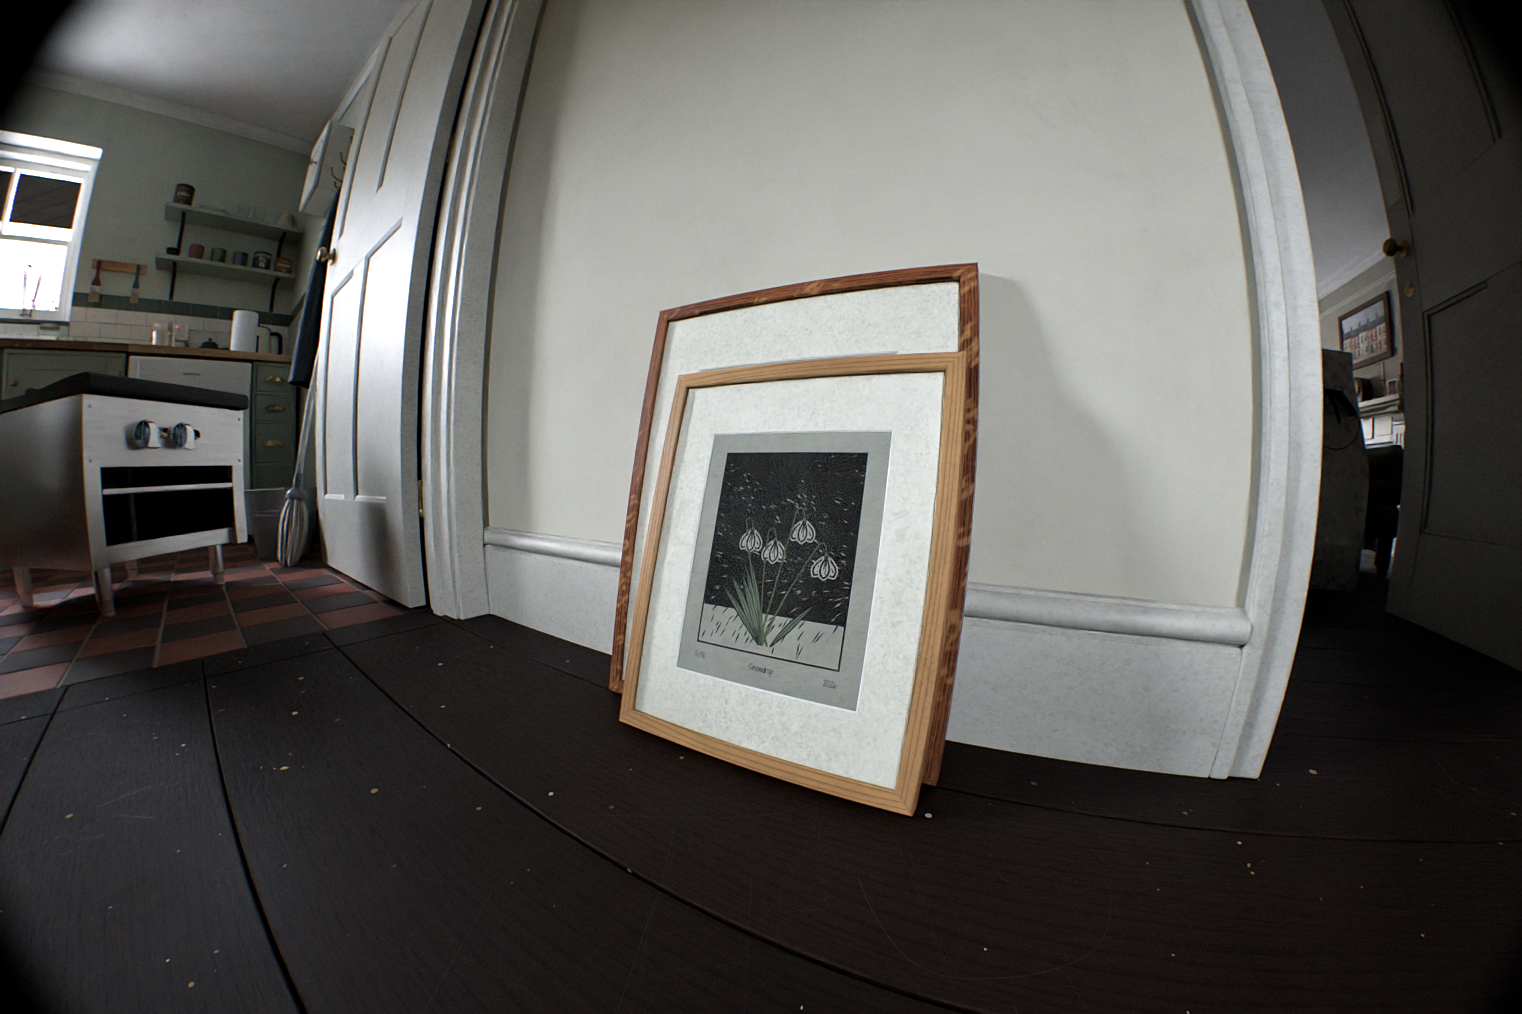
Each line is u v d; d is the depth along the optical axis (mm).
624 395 660
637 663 493
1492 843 136
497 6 645
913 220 448
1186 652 355
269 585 914
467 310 747
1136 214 343
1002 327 424
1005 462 439
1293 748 356
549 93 706
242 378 1433
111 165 863
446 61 689
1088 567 411
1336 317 2531
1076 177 363
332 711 427
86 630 446
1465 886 123
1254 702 325
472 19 665
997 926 235
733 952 227
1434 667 446
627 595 569
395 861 251
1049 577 430
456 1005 163
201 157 1238
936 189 431
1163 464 368
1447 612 545
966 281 413
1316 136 1292
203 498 870
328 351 1082
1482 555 454
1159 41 286
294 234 1745
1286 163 249
